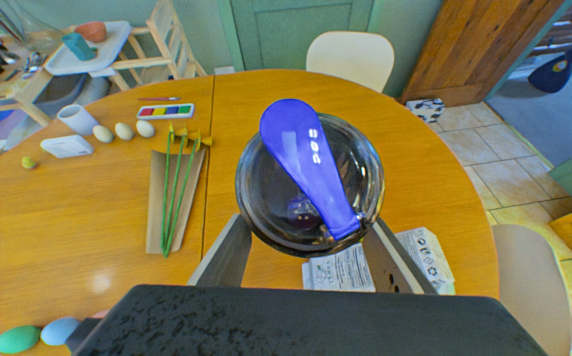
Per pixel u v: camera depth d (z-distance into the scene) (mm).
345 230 78
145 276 480
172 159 652
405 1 1341
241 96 825
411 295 53
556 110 1784
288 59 1534
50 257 510
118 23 1140
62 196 603
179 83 886
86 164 664
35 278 485
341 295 53
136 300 52
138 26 1234
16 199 602
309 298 52
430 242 305
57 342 388
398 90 1884
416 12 1402
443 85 1638
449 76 1579
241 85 864
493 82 1681
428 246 298
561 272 414
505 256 524
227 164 646
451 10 1204
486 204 1345
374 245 103
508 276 498
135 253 509
